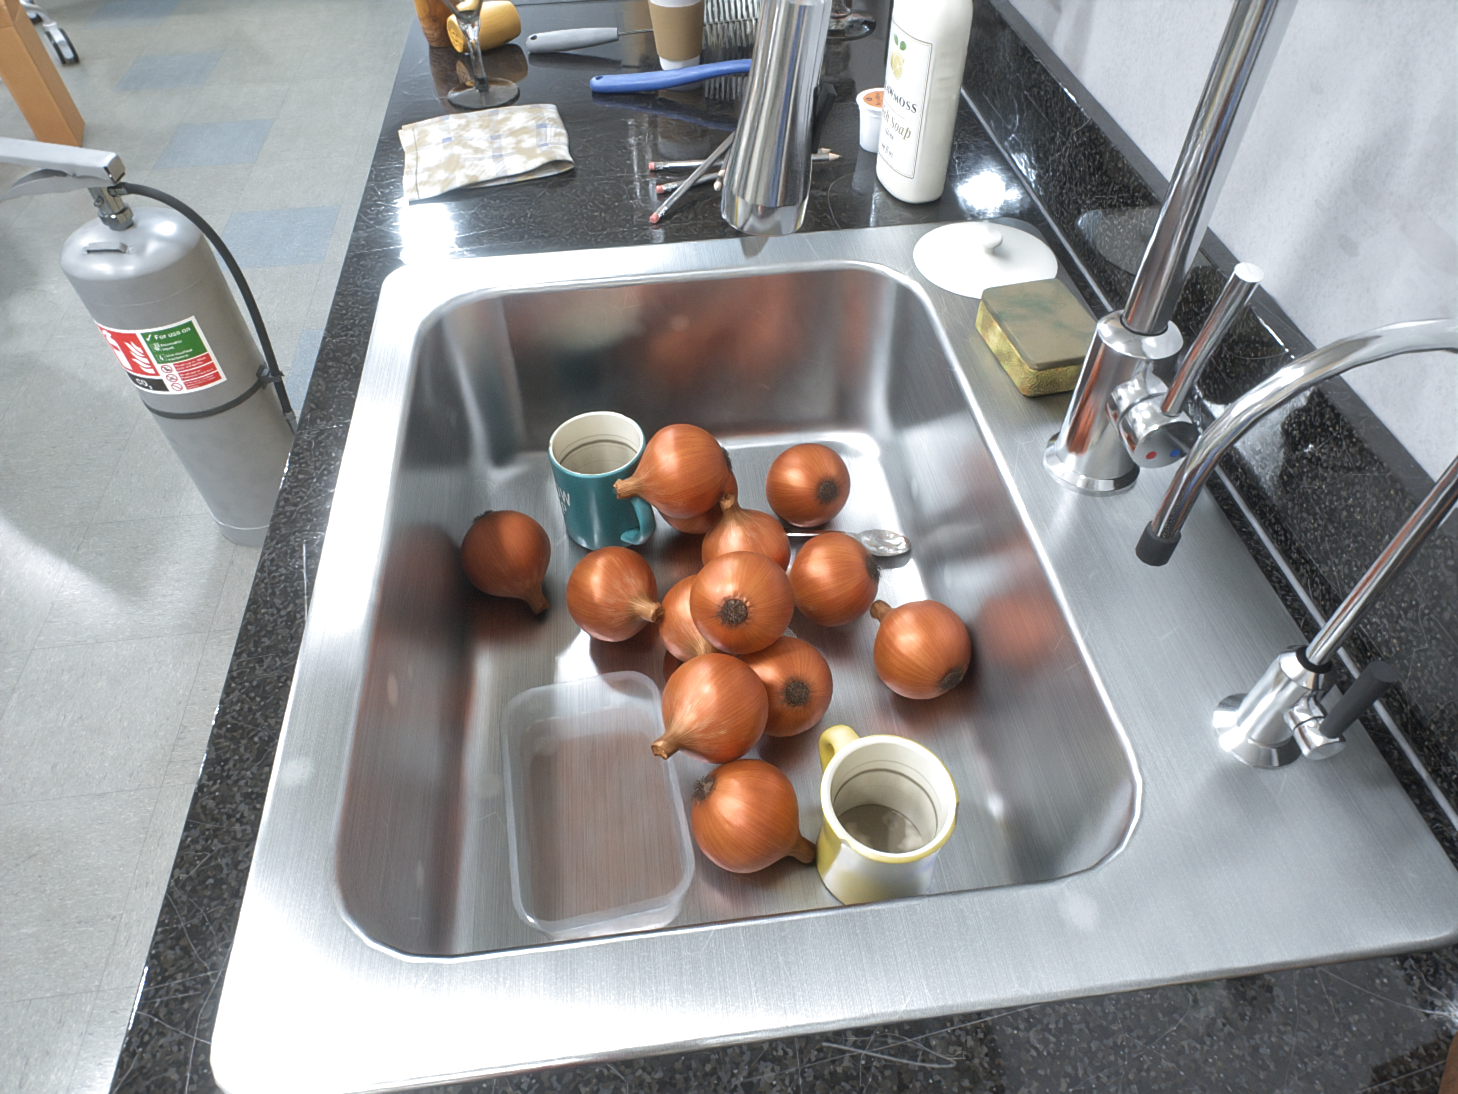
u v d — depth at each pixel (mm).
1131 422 529
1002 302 690
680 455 717
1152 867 440
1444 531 448
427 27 1096
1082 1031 396
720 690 604
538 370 832
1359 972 410
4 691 1598
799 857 629
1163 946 416
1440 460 469
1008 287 703
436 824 622
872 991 405
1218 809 458
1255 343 570
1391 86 477
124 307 1405
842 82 1033
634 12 1181
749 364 855
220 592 1736
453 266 792
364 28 3575
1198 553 568
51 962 1299
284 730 496
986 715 683
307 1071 388
